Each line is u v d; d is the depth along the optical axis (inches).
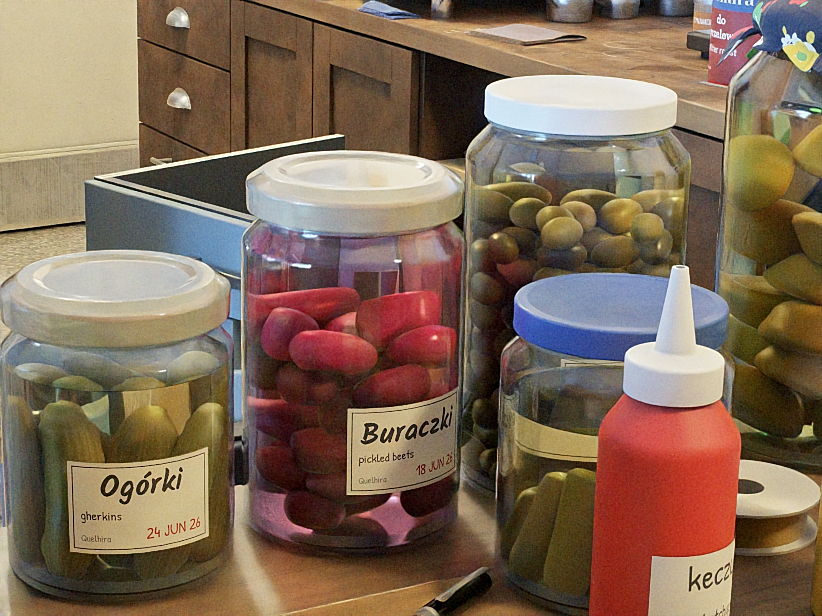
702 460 29.94
